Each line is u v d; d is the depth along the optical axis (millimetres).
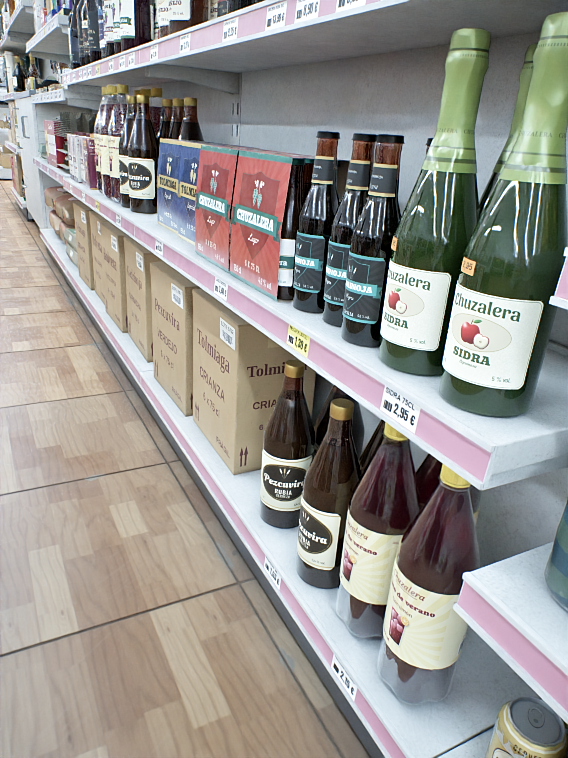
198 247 1087
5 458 1392
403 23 673
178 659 898
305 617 832
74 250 2639
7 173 7252
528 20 613
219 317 1082
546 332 494
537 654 456
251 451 1127
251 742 783
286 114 1208
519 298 472
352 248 645
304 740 791
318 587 860
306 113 1138
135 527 1185
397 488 688
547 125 444
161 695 839
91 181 2010
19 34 4036
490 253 474
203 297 1155
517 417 522
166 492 1305
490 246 474
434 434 530
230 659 904
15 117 4287
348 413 775
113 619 962
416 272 560
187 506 1262
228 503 1068
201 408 1258
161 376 1474
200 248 1077
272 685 866
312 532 828
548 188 453
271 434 931
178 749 768
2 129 7051
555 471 728
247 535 999
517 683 732
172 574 1067
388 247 625
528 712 570
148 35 1465
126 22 1441
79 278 2462
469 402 519
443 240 543
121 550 1119
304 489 826
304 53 975
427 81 836
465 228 544
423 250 550
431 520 610
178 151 1233
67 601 992
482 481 482
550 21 425
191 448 1236
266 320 818
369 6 564
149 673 872
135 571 1068
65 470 1361
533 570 527
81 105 2312
